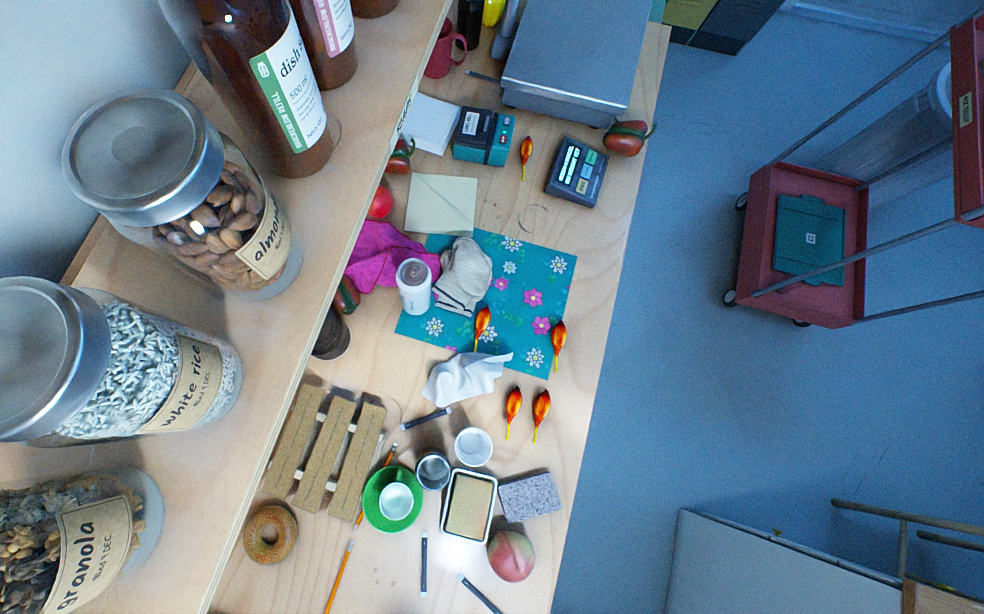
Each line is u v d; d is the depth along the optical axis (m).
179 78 0.382
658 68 0.897
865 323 1.650
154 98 0.173
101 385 0.180
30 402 0.139
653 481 1.504
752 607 1.081
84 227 0.336
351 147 0.311
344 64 0.309
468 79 0.898
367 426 0.667
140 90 0.173
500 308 0.752
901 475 1.494
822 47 2.031
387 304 0.760
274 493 0.642
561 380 0.717
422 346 0.738
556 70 0.786
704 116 1.933
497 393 0.713
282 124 0.247
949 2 2.095
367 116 0.319
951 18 2.066
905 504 1.468
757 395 1.580
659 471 1.513
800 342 1.633
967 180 0.906
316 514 0.665
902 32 2.048
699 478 1.504
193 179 0.164
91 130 0.169
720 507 1.476
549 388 0.713
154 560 0.237
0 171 0.268
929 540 1.436
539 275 0.768
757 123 1.917
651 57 0.906
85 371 0.146
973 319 1.646
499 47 0.859
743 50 2.035
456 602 0.628
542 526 0.655
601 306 0.752
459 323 0.746
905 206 1.787
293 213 0.297
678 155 1.877
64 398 0.142
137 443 0.255
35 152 0.285
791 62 2.009
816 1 2.112
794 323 1.636
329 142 0.295
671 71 2.007
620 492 1.495
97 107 0.171
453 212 0.787
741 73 1.997
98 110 0.171
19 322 0.147
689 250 1.749
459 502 0.635
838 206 1.572
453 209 0.790
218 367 0.230
